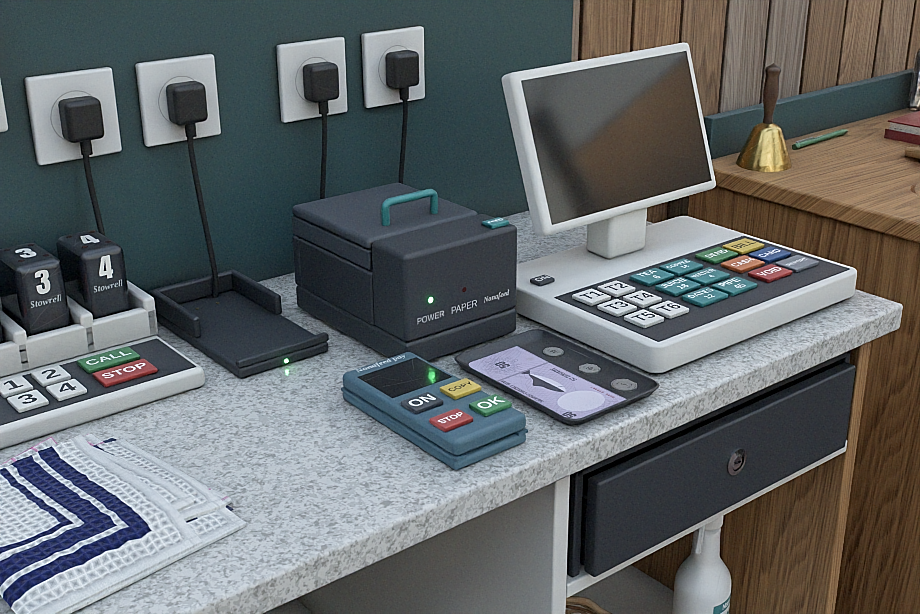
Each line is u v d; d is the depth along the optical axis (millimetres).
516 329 1217
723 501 1181
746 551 1494
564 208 1230
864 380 1310
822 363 1252
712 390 1097
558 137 1229
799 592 1441
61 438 1009
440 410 992
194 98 1192
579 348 1147
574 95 1244
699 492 1149
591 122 1257
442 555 1204
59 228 1179
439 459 967
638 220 1314
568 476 1033
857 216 1492
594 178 1256
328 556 854
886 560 1602
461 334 1152
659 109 1317
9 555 804
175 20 1191
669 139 1325
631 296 1194
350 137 1366
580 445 999
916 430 1514
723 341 1155
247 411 1052
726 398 1116
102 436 1012
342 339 1196
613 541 1083
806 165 1666
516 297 1238
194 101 1193
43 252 1101
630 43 1656
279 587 834
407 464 965
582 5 1572
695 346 1128
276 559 843
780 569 1456
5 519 846
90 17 1137
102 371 1072
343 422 1032
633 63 1296
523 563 1094
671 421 1071
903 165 1662
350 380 1051
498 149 1516
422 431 976
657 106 1316
